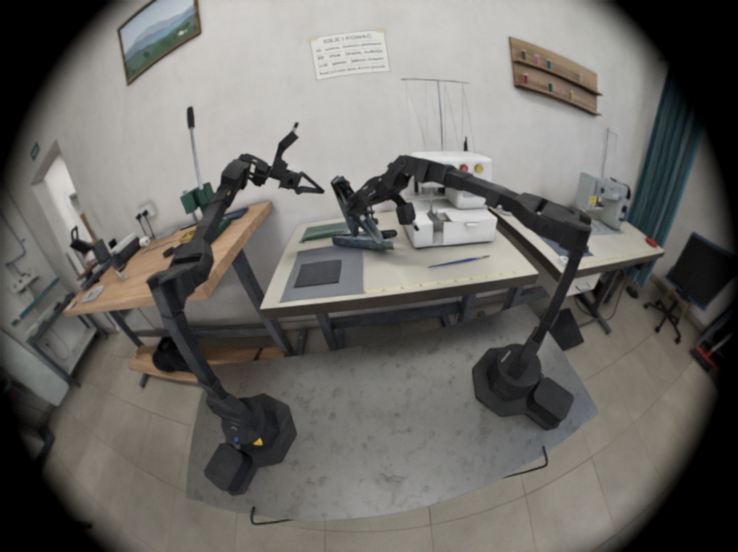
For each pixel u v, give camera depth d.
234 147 0.819
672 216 0.518
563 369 0.452
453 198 0.747
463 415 0.445
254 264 1.217
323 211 1.052
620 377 0.719
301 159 0.891
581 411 0.338
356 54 0.610
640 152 0.627
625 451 0.392
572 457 0.548
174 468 0.705
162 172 0.816
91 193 0.737
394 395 0.520
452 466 0.355
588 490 0.370
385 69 0.655
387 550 0.464
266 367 0.624
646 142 0.558
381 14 0.480
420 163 0.393
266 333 1.116
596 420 0.624
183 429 0.929
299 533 0.540
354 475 0.372
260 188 0.957
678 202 0.443
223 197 0.378
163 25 0.305
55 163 0.936
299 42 0.554
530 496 0.498
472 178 0.348
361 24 0.515
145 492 0.508
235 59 0.554
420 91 0.715
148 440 0.804
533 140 0.798
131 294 0.529
